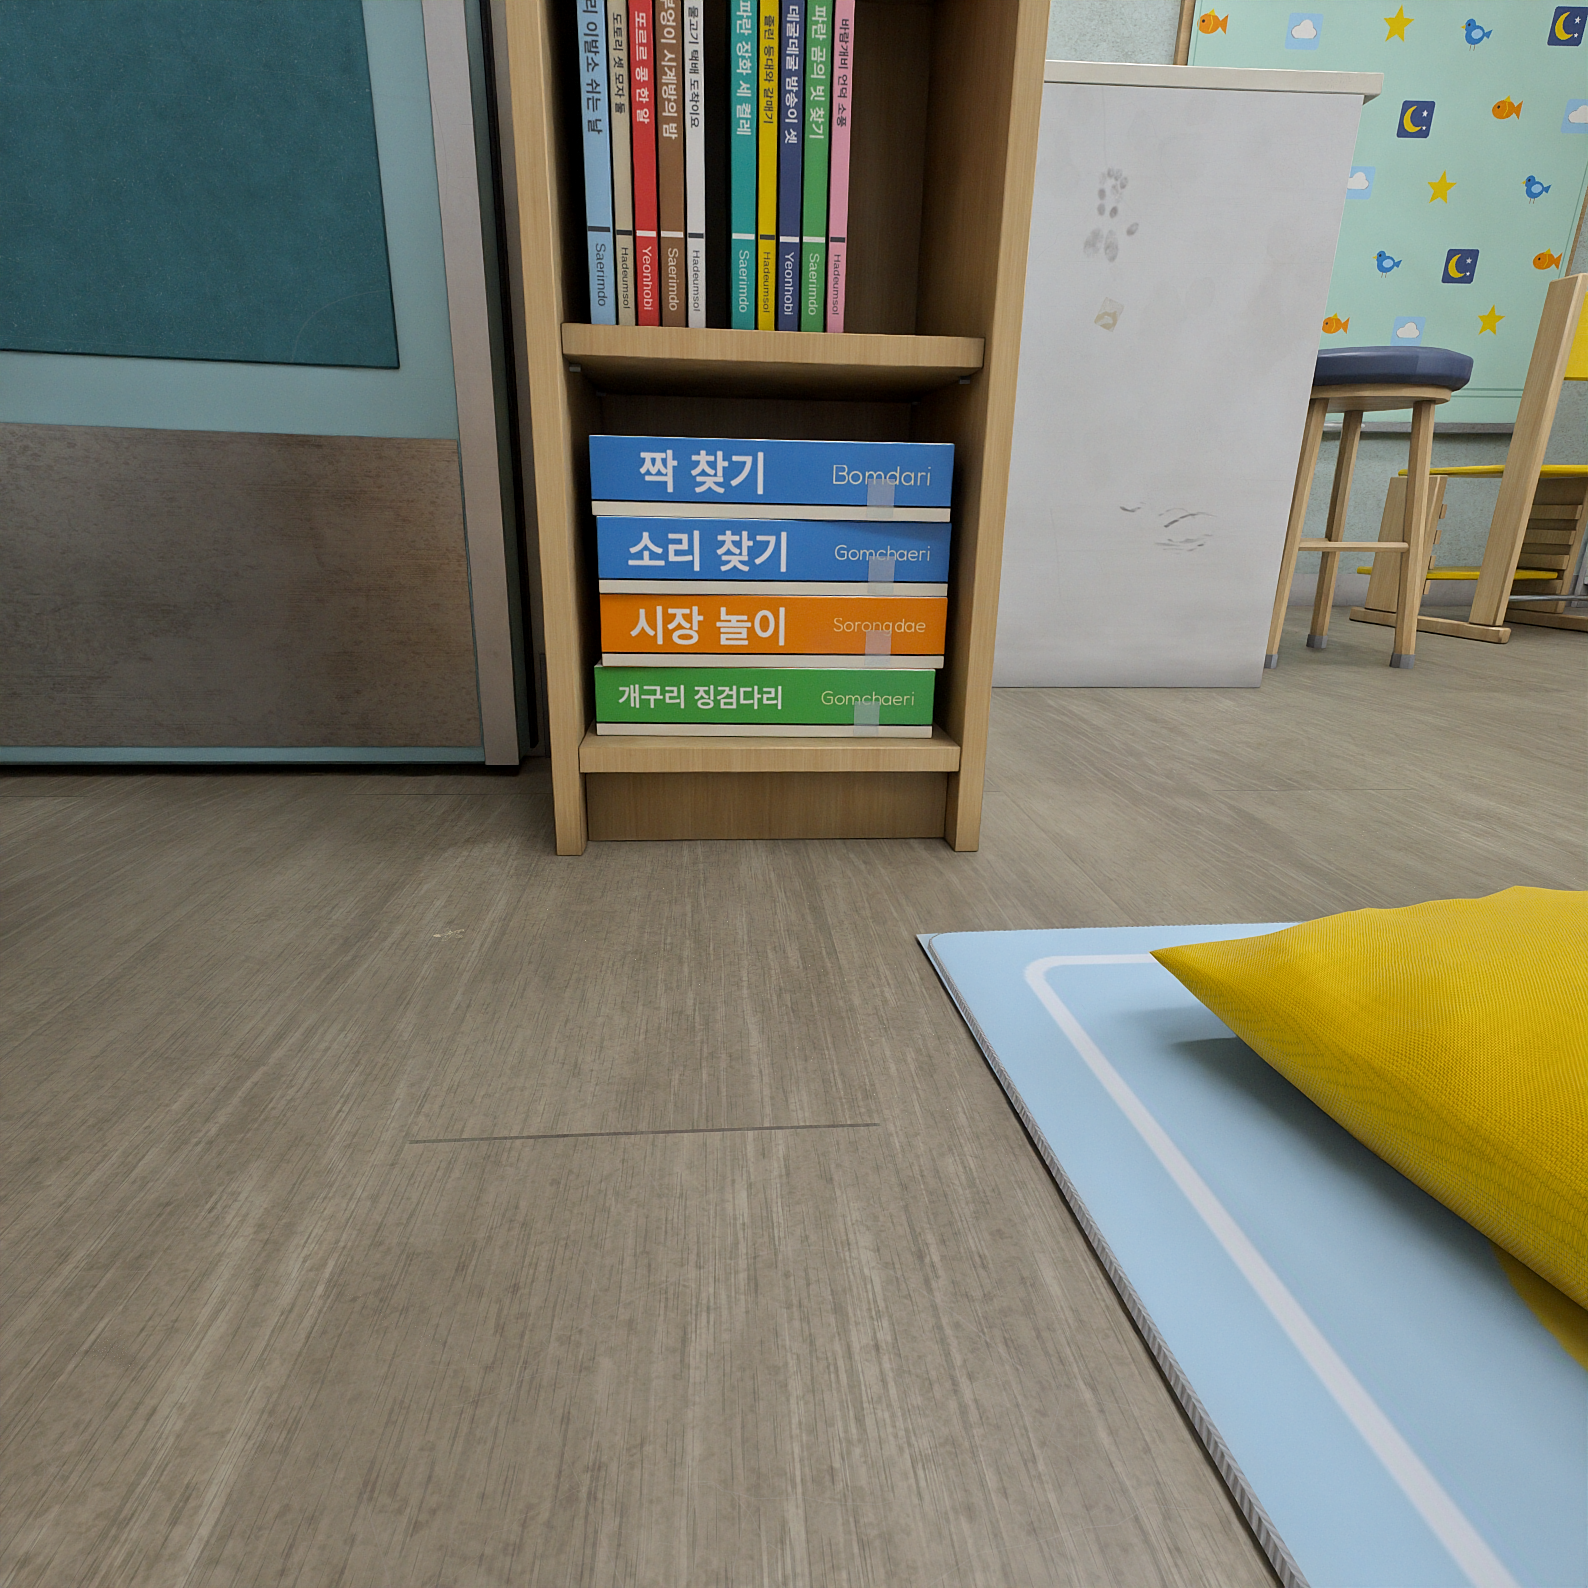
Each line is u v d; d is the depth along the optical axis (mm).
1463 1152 315
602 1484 248
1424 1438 259
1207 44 2106
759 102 575
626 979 502
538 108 543
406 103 705
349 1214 337
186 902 586
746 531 646
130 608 787
